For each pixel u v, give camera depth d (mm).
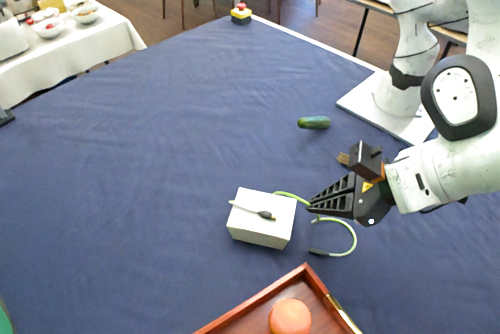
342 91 1023
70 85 1033
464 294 572
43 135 861
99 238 647
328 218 683
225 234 660
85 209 695
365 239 657
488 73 322
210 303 563
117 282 584
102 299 560
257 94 1003
